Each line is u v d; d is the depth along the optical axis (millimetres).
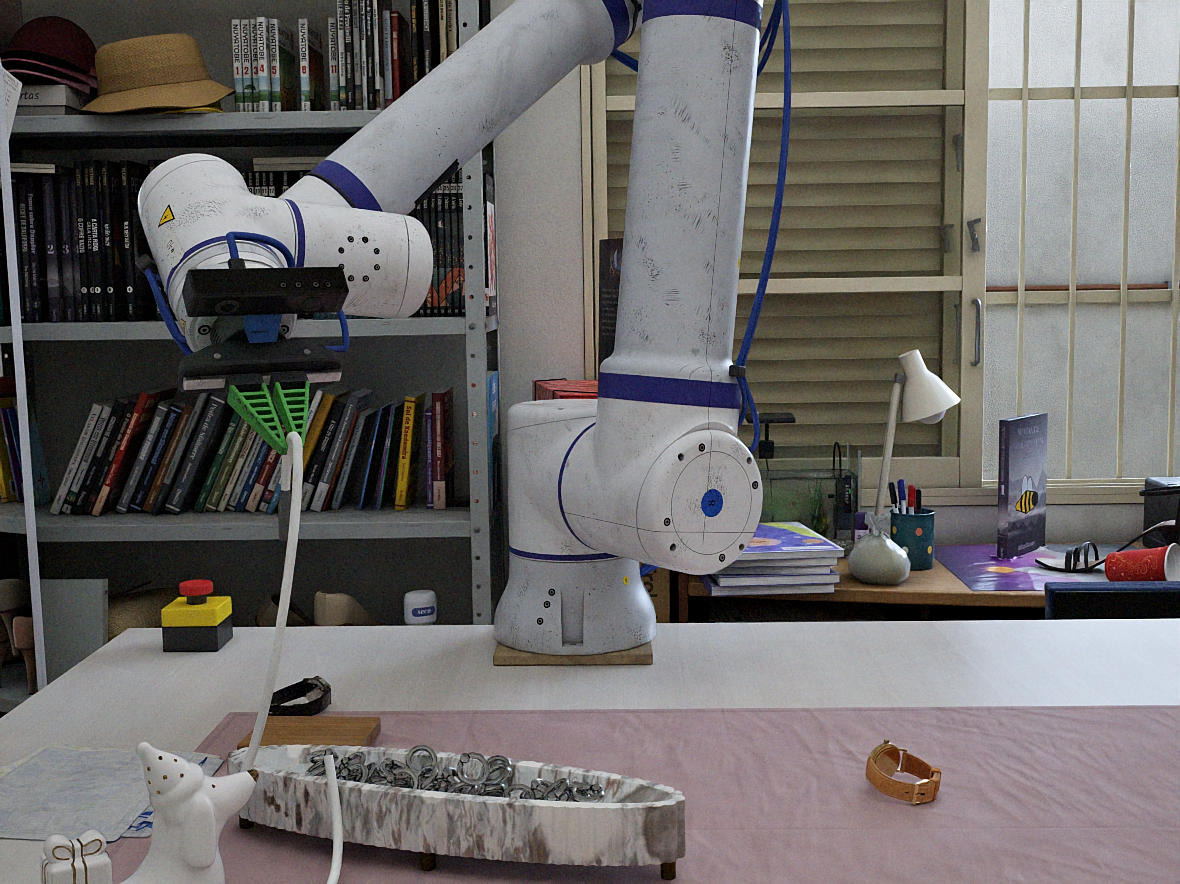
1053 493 2706
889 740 1339
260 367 1120
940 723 1387
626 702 1475
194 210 1191
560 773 1089
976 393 2698
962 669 1581
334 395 2491
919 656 1638
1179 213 2758
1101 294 2788
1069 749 1306
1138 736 1340
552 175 2660
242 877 1050
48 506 2622
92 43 2517
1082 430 4526
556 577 1625
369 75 2411
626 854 1014
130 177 2442
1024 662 1606
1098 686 1508
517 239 2674
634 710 1444
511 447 1652
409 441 2502
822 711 1431
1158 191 4439
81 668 1639
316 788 1073
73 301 2481
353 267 1262
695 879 1034
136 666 1644
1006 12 4387
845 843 1096
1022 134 2747
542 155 2656
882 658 1631
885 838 1105
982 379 2694
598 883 1030
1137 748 1306
